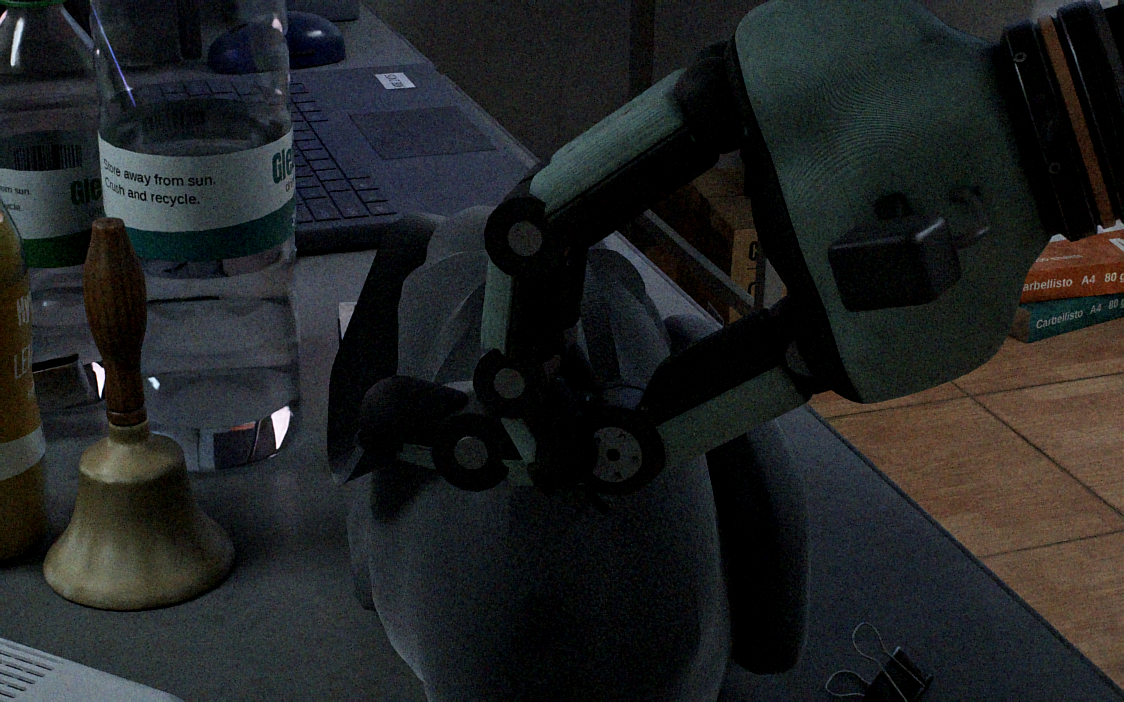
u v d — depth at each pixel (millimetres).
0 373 846
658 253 3310
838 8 518
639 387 580
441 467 577
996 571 2374
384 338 818
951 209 510
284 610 849
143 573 849
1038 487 2571
